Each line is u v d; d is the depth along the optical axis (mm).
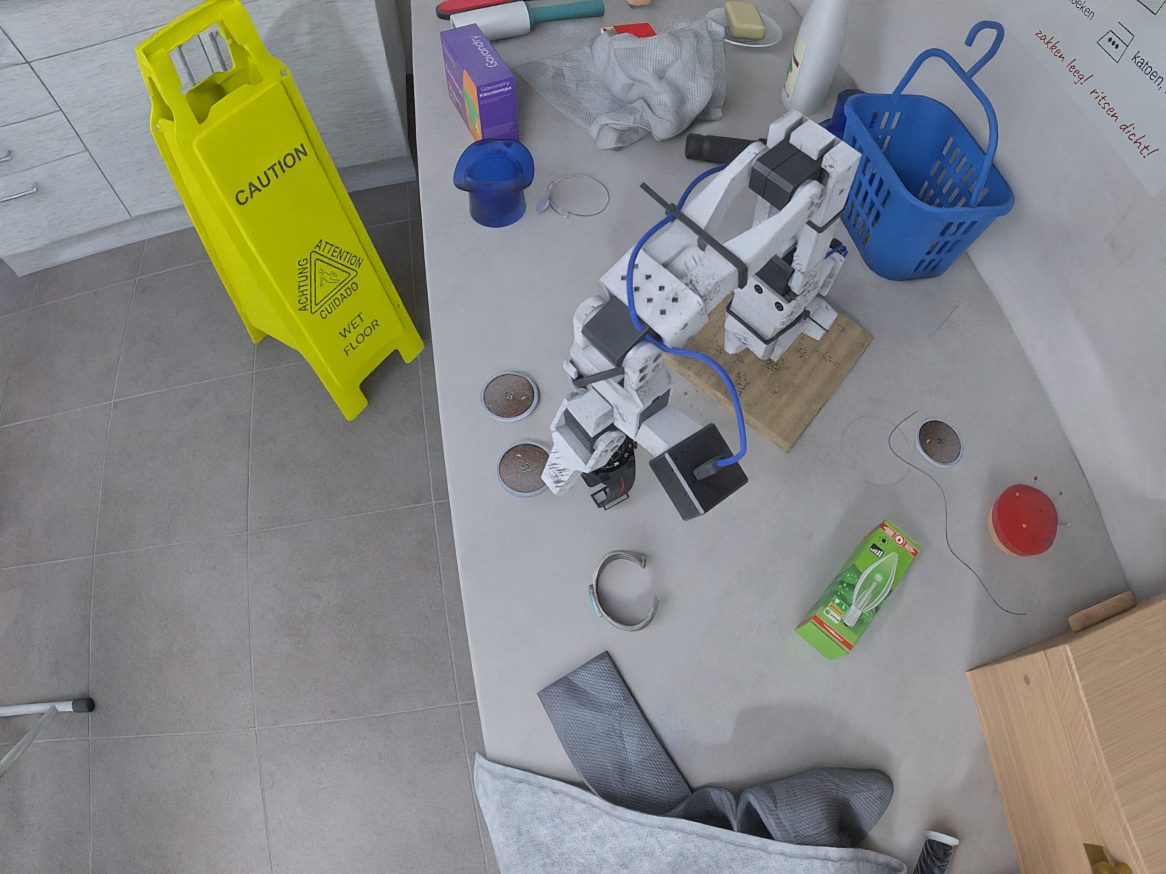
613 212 675
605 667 464
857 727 452
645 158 717
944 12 600
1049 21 469
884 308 629
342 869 1121
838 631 449
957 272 658
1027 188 561
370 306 1442
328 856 1131
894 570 470
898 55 705
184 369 1635
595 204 680
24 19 1113
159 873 1078
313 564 1411
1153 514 470
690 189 372
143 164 1553
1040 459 557
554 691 456
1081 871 334
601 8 836
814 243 403
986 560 512
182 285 1769
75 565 1374
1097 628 365
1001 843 405
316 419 1576
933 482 544
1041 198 546
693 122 751
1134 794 308
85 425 1551
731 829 409
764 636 484
